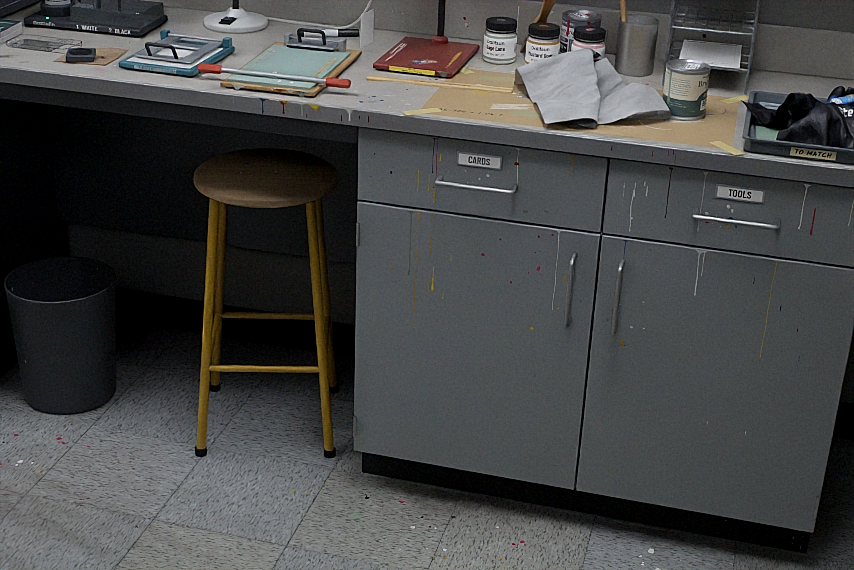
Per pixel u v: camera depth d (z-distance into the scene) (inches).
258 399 131.17
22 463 119.51
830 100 98.22
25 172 131.97
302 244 133.19
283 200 111.38
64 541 109.45
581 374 106.92
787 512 107.22
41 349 123.65
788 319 100.36
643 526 114.44
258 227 133.71
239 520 112.96
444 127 100.63
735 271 99.88
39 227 136.18
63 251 141.80
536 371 107.89
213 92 104.54
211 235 113.89
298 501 115.79
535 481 112.30
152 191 135.21
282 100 103.29
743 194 97.18
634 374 105.68
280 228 133.09
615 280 102.75
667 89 101.77
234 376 135.10
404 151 102.89
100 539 109.87
